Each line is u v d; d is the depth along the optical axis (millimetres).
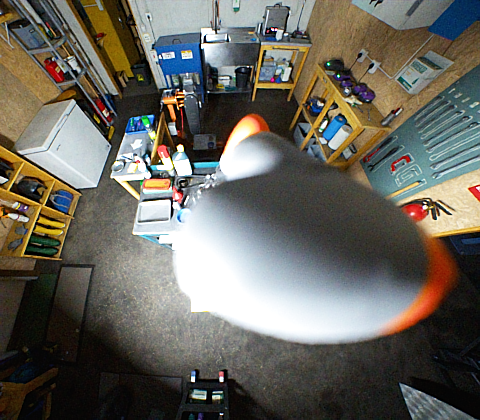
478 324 1265
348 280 55
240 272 63
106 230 1852
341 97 1207
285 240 59
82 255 1750
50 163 1524
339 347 1299
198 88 2551
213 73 2470
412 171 924
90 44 2025
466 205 687
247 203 71
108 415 960
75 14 1736
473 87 659
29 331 1447
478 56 661
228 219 71
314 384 1206
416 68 809
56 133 1426
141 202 944
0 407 915
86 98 2313
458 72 702
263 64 2338
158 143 1275
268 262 60
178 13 1787
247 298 64
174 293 1561
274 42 1795
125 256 1724
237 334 1402
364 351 1264
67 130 1553
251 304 65
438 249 63
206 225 77
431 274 56
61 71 1748
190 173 1012
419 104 844
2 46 1280
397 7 767
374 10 871
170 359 1346
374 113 1108
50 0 1627
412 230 61
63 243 1818
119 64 2913
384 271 55
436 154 782
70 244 1808
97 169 2059
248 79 2577
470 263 1472
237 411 1169
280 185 73
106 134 2408
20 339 1416
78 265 1702
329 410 1120
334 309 57
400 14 754
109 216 1922
